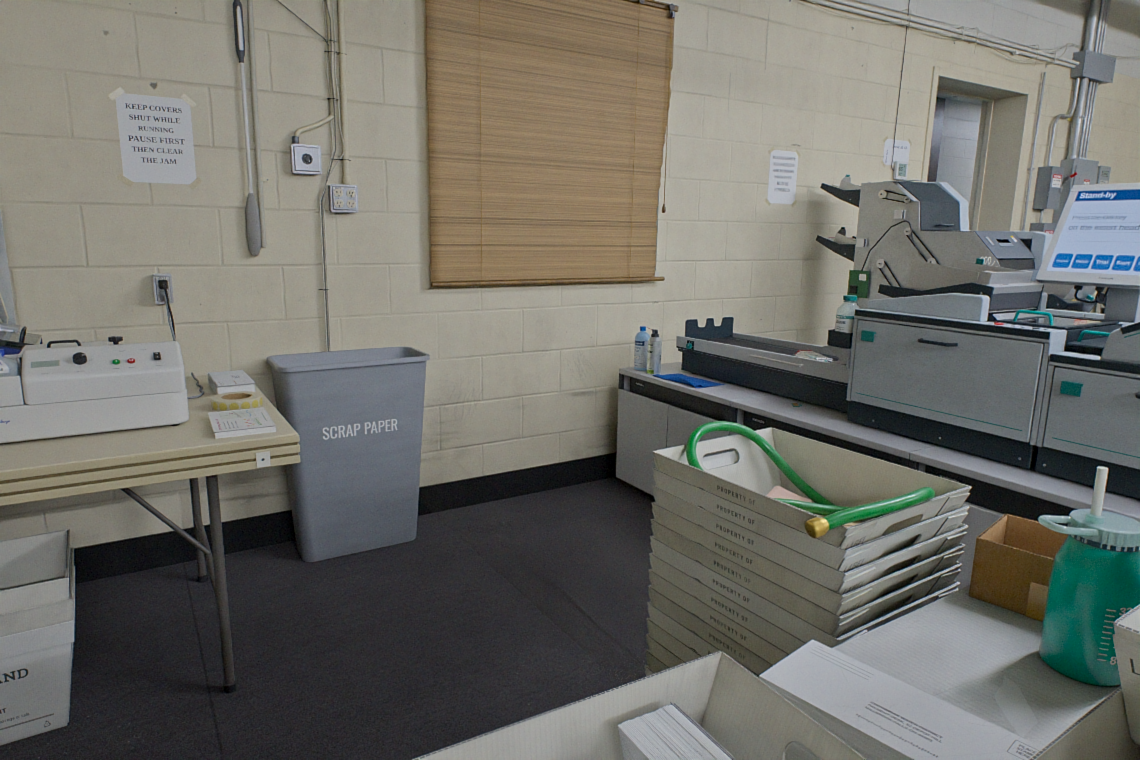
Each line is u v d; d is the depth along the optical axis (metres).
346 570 2.653
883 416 2.384
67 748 1.732
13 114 2.214
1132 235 2.106
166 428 1.864
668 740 0.595
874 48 4.160
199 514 2.507
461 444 3.221
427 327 3.039
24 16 2.187
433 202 2.913
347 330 2.866
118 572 2.586
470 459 3.259
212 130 2.499
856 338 2.436
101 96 2.320
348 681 2.005
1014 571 0.957
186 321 2.562
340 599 2.446
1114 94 5.684
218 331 2.622
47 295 2.339
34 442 1.727
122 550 2.580
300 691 1.959
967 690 0.798
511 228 3.114
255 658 2.105
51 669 1.755
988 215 5.346
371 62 2.733
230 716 1.855
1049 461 1.962
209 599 2.432
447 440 3.182
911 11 4.269
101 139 2.340
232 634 2.226
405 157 2.864
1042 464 1.977
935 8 4.378
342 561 2.724
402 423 2.766
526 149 3.085
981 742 0.615
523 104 3.042
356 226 2.812
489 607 2.410
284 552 2.791
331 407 2.606
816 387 2.713
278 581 2.563
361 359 2.880
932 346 2.202
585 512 3.236
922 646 0.881
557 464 3.507
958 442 2.174
